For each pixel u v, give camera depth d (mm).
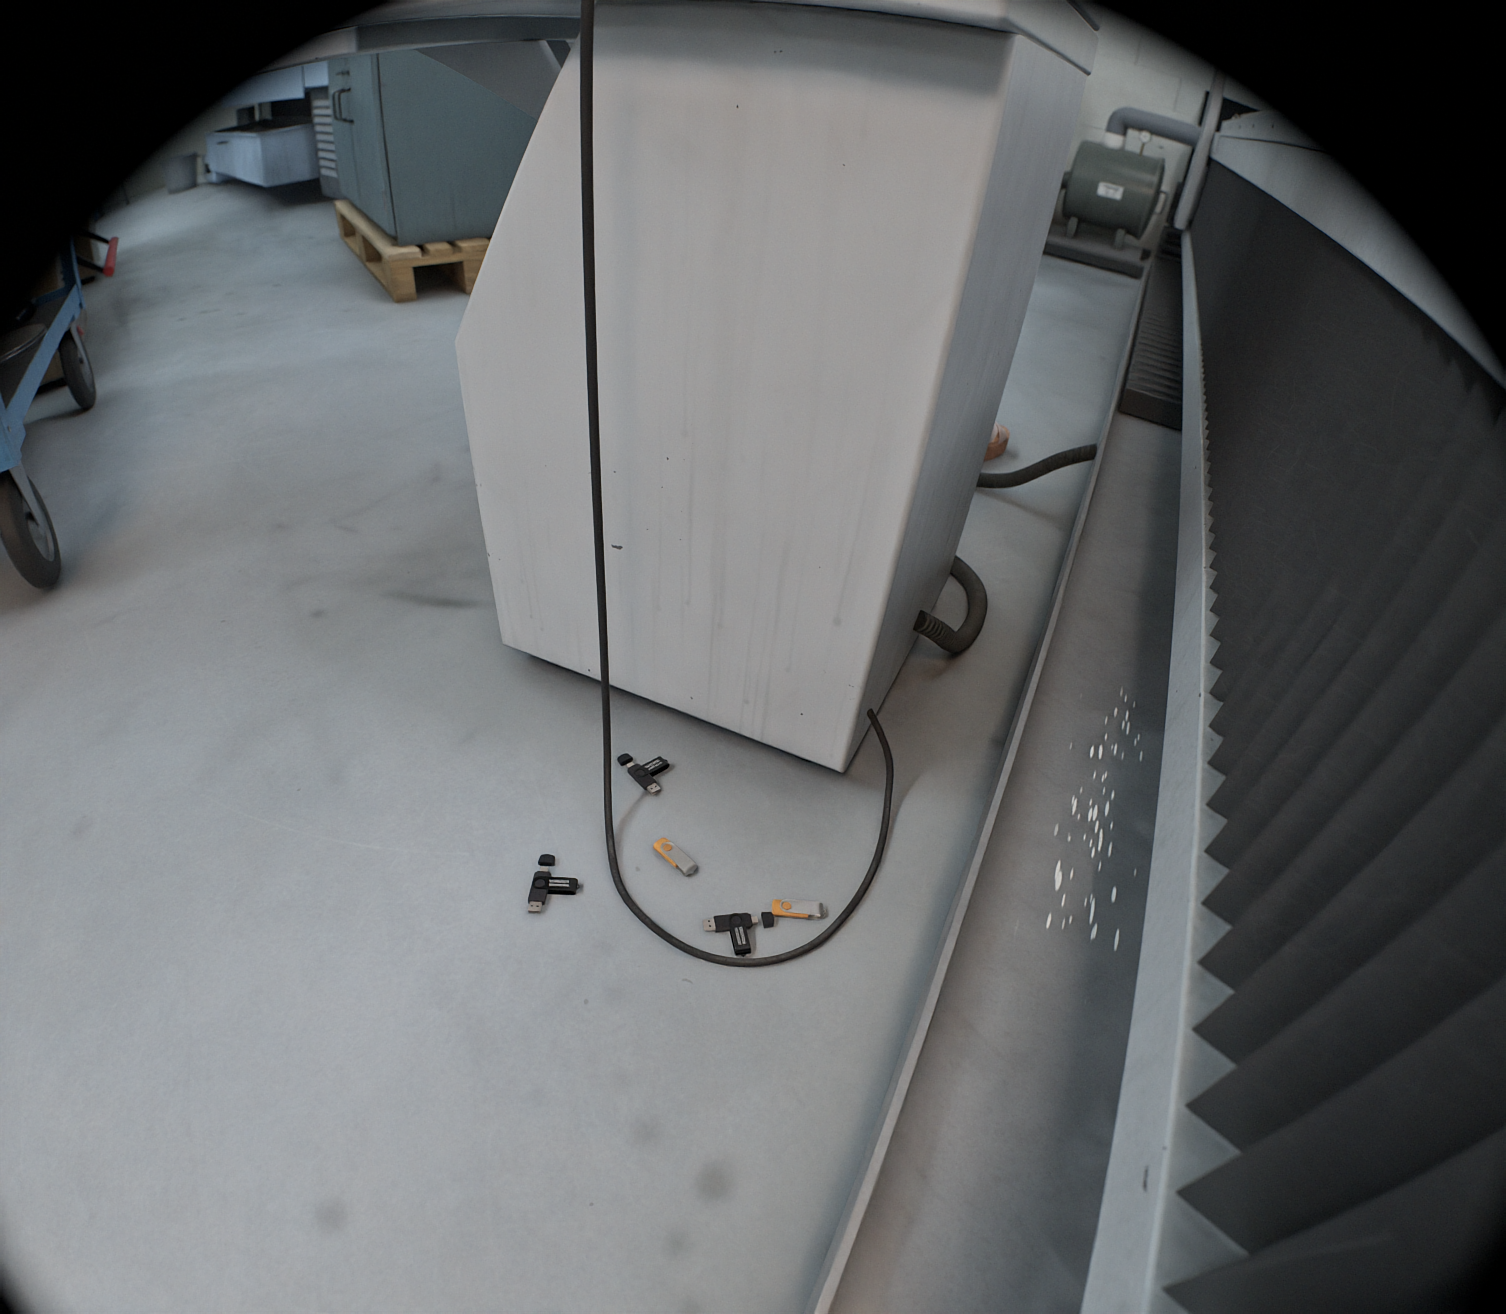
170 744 907
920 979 776
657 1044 708
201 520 1264
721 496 735
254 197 3662
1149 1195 317
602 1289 570
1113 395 1537
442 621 1107
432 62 1792
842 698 838
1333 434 461
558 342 693
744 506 732
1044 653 862
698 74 493
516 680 1032
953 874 869
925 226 510
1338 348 484
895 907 832
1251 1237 284
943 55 428
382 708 976
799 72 469
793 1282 584
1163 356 1749
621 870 836
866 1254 482
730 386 656
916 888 852
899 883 855
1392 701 292
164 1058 651
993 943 650
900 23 423
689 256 592
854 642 782
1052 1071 576
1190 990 377
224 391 1665
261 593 1127
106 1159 585
